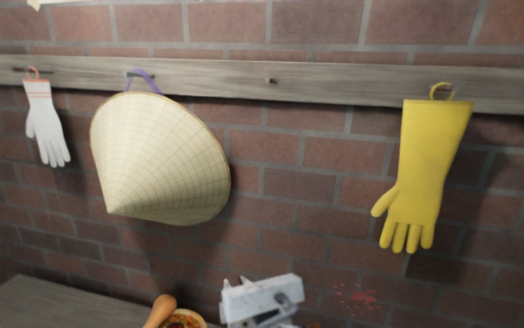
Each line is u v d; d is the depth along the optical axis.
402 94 0.479
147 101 0.540
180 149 0.537
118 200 0.502
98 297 0.886
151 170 0.520
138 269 0.850
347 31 0.481
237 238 0.708
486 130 0.482
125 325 0.793
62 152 0.652
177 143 0.535
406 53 0.470
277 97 0.535
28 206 0.874
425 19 0.447
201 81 0.562
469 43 0.444
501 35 0.430
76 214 0.831
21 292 0.894
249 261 0.725
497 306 0.595
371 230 0.605
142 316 0.824
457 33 0.443
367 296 0.670
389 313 0.673
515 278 0.563
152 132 0.527
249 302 0.258
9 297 0.873
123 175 0.510
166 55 0.579
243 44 0.532
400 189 0.482
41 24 0.628
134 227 0.788
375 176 0.560
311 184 0.602
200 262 0.772
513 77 0.431
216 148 0.567
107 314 0.826
